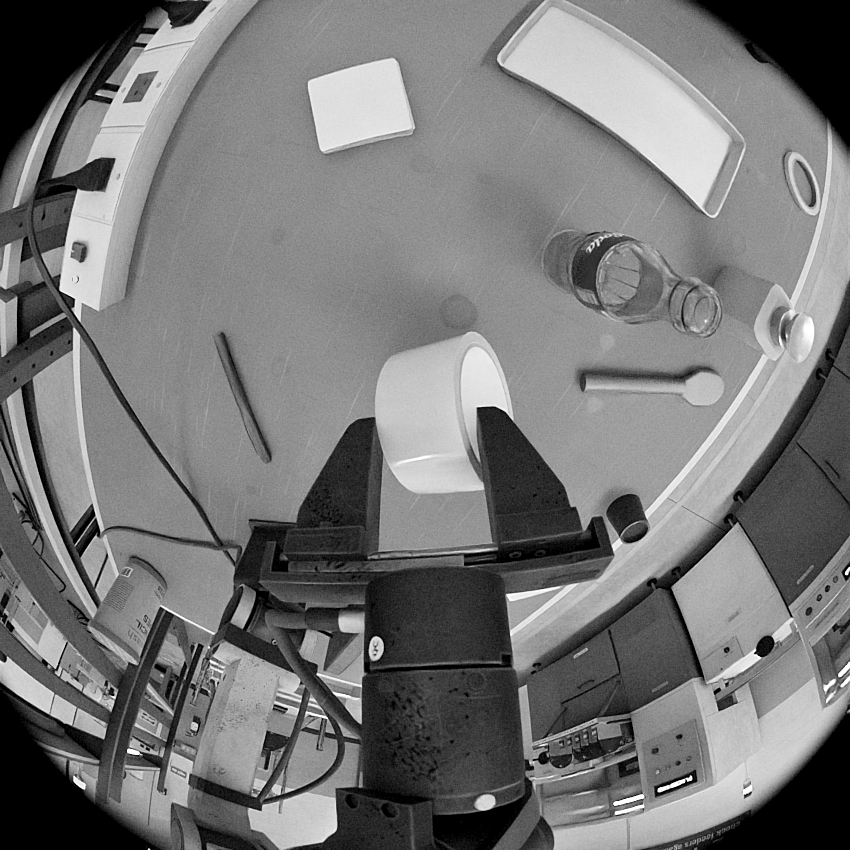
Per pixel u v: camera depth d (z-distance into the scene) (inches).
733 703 45.72
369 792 2.81
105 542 19.60
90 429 14.05
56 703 63.63
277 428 13.62
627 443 13.55
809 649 24.14
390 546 16.74
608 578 70.87
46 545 21.03
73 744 14.32
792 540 39.29
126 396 12.99
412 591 4.69
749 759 29.72
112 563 21.14
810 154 4.96
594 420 13.07
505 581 5.54
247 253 10.22
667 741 39.92
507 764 3.09
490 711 3.56
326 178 9.08
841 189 19.26
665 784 31.52
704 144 7.07
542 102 7.52
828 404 37.65
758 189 7.46
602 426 13.19
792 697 31.96
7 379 10.02
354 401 12.96
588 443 13.60
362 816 2.39
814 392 45.40
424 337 11.73
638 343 11.45
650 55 5.18
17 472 15.69
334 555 5.61
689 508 60.42
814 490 37.66
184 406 13.21
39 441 17.70
